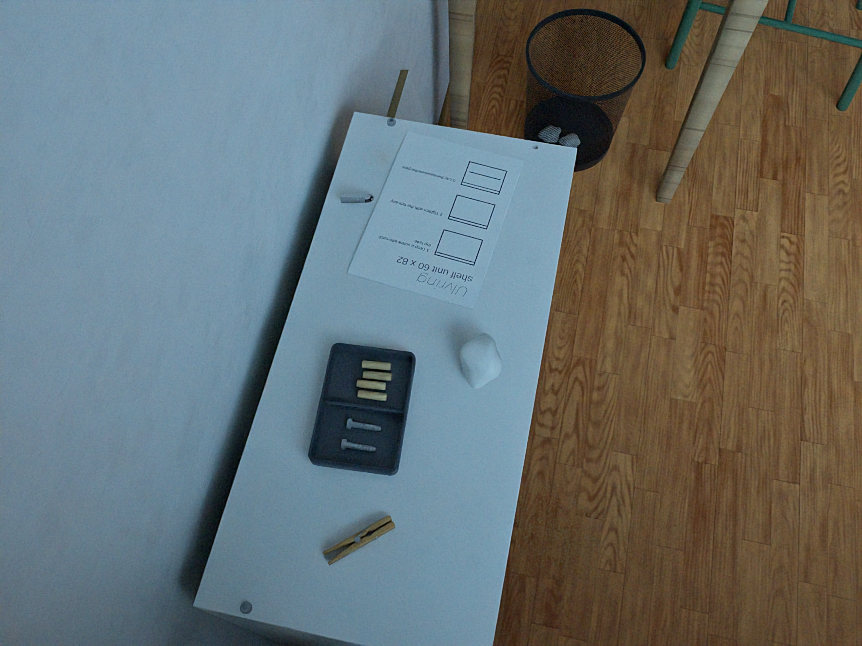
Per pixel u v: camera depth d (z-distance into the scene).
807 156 1.977
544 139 1.881
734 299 1.807
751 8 1.378
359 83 1.128
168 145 0.597
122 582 0.661
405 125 0.995
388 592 0.755
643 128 2.018
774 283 1.824
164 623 0.773
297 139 0.899
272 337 0.946
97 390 0.560
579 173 1.960
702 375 1.728
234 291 0.792
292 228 0.943
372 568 0.765
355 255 0.912
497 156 0.971
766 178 1.949
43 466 0.511
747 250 1.862
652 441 1.666
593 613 1.521
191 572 0.821
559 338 1.769
